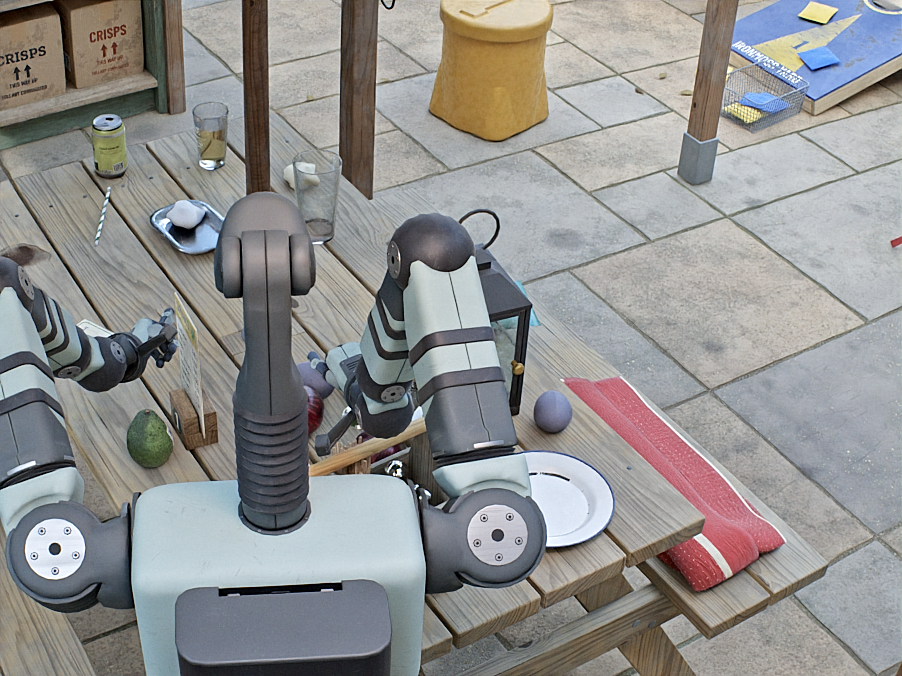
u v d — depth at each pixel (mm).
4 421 1319
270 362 1137
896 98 4792
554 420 2065
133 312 2293
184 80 4326
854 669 2687
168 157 2708
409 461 1943
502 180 4146
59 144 4204
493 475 1337
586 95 4630
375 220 2557
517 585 1851
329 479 1327
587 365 2730
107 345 1671
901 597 2851
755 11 5329
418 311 1387
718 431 3268
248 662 1108
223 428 2074
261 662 1110
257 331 1117
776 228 4018
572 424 2124
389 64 4736
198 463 2038
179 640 1120
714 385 3410
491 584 1326
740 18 5257
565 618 2778
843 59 4716
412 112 4462
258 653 1115
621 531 1943
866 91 4817
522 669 2174
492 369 1375
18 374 1335
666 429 2563
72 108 4223
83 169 2660
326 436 1706
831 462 3199
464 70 4234
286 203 1152
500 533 1323
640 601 2284
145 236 2478
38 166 4092
